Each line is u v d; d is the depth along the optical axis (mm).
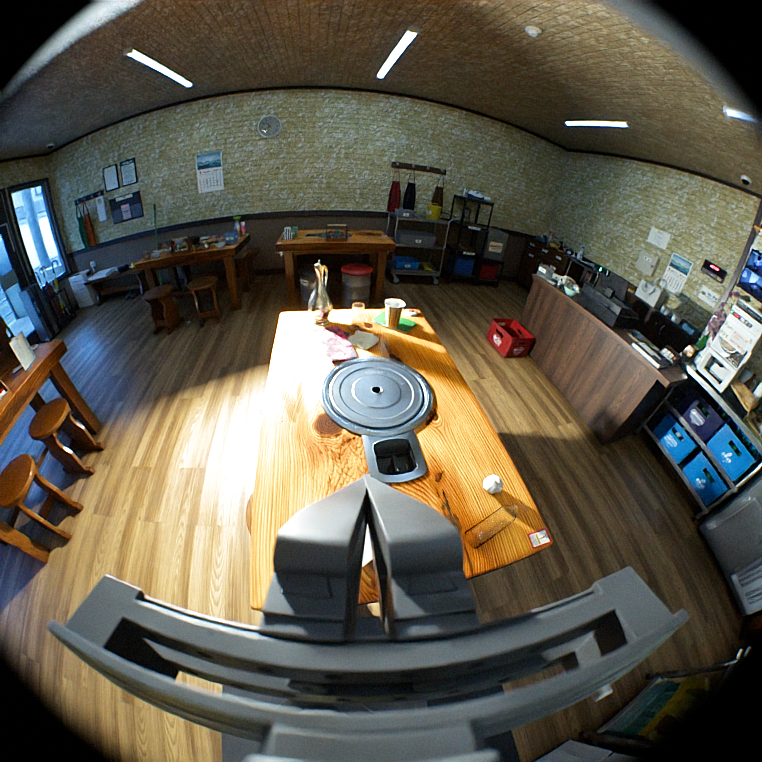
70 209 2041
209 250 2239
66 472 1044
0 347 738
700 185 1198
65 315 2524
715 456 955
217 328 2456
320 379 923
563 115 1727
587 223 2995
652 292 2048
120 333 2311
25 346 758
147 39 543
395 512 80
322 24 887
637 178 1960
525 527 556
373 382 924
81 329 2351
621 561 964
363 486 111
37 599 444
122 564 809
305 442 721
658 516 1132
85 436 1154
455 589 52
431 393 903
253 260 3454
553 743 328
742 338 772
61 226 2112
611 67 641
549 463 1526
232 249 2291
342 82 2016
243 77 1600
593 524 1172
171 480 1232
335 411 816
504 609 883
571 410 1926
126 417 1498
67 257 2380
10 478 555
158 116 1809
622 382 1457
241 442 1505
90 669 355
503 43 878
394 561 58
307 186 2960
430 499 618
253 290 3188
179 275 3291
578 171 2830
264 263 3521
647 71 478
